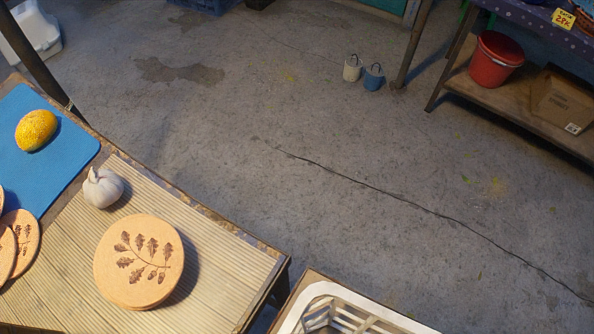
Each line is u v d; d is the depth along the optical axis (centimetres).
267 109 161.6
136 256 29.0
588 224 129.1
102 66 180.5
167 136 150.8
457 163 147.2
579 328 101.3
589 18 84.5
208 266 31.8
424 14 129.3
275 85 171.3
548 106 127.6
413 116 162.5
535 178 143.7
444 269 118.9
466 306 110.3
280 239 124.9
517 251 122.4
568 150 128.4
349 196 136.2
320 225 128.7
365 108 164.1
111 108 160.6
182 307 29.3
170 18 208.6
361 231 127.7
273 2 220.5
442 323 107.1
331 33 199.9
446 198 136.7
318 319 26.0
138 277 27.9
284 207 132.6
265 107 162.3
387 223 129.8
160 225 31.0
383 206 134.0
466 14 161.4
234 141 150.1
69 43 196.3
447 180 141.8
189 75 174.9
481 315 108.1
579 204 135.5
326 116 160.2
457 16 224.4
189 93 166.9
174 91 167.7
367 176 141.9
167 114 158.5
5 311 26.4
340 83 173.7
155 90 168.1
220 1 200.0
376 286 115.4
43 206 33.9
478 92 141.9
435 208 133.9
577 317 104.1
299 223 128.9
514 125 163.1
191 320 28.6
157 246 29.7
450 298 112.3
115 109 160.2
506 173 144.9
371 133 155.2
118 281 27.4
